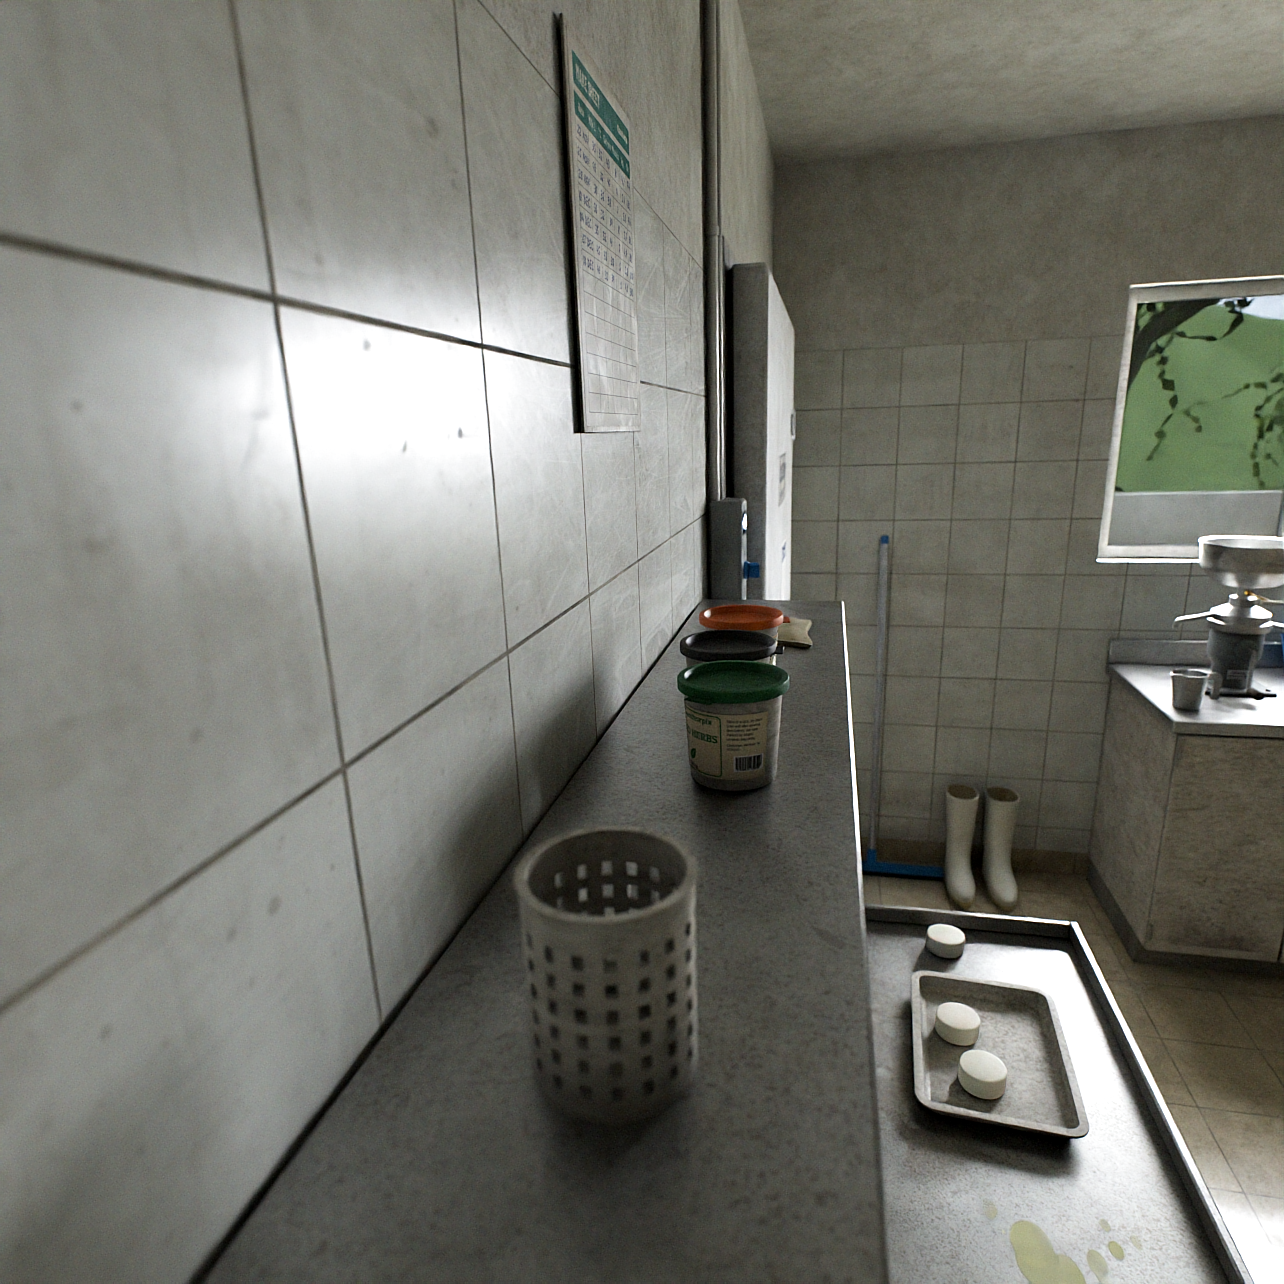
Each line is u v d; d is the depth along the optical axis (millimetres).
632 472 895
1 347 212
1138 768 2651
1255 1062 2229
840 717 811
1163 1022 2386
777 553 1918
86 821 241
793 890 511
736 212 1747
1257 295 2596
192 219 274
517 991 427
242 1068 310
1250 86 2191
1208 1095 2126
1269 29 1867
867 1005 410
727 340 1476
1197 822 2410
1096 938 2780
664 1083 347
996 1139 1069
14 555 217
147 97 255
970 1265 911
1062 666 2965
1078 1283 887
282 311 320
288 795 332
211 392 285
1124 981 2564
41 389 223
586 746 750
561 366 651
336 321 355
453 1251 292
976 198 2624
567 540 678
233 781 301
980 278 2684
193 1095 286
